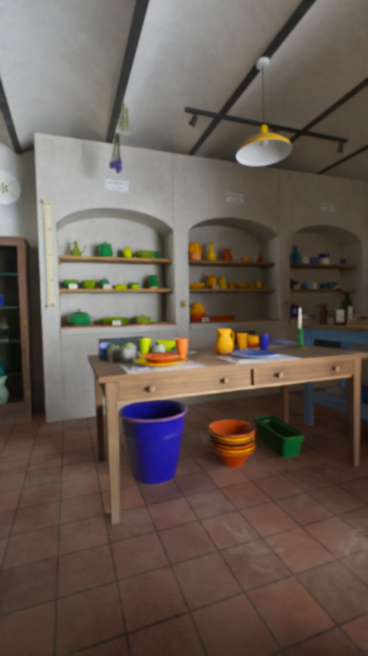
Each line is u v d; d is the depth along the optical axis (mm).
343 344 2999
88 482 1991
